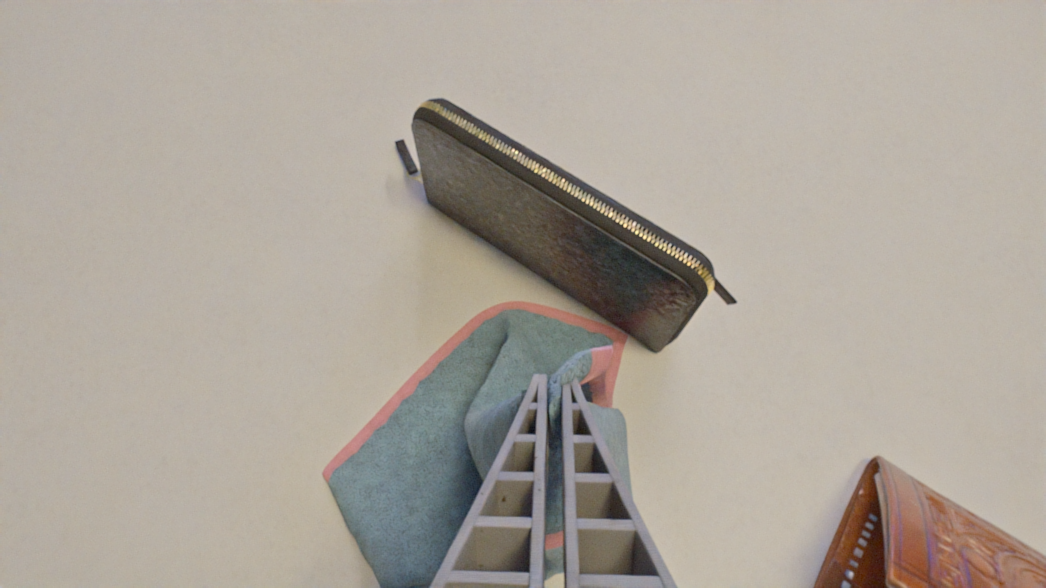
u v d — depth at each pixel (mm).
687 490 329
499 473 147
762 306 371
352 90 434
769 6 471
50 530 318
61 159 409
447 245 386
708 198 401
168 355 356
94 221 390
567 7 468
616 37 456
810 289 376
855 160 415
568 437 159
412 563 294
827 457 336
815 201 401
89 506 322
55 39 450
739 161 413
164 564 312
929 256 386
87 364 353
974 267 383
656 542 318
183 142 415
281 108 427
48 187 400
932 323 368
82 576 309
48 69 439
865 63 449
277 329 363
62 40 450
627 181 406
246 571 311
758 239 390
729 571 313
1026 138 423
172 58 444
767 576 312
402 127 422
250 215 393
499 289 374
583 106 431
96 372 351
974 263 384
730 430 342
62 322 363
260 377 351
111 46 448
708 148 417
